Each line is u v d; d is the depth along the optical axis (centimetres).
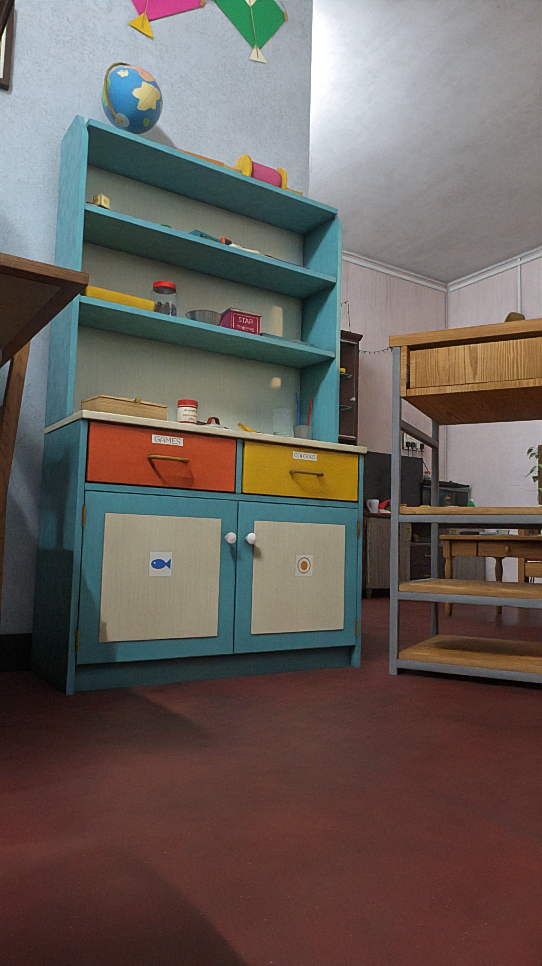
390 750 120.3
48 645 170.4
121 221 185.1
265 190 212.3
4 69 189.0
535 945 61.8
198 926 63.4
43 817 87.1
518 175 425.0
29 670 183.7
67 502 165.8
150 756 113.1
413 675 192.5
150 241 197.0
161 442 172.2
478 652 196.2
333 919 65.2
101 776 102.9
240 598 182.1
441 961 59.0
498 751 121.6
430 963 58.7
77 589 158.7
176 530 172.9
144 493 169.4
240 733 128.4
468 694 169.1
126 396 202.5
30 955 58.2
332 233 227.9
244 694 161.9
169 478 172.9
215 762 111.0
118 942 60.5
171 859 76.6
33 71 195.4
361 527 206.4
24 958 57.8
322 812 91.4
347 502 204.3
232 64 232.8
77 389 194.6
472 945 61.6
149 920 64.1
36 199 193.6
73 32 202.6
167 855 77.5
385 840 83.2
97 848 78.8
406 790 100.6
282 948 60.3
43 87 196.7
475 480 558.7
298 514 194.1
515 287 539.4
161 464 171.9
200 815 89.2
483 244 522.0
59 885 70.1
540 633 301.4
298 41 249.2
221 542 180.0
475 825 88.5
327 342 225.7
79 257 176.8
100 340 199.2
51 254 194.9
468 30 307.8
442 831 86.3
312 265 236.4
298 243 241.0
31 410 189.2
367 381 543.4
